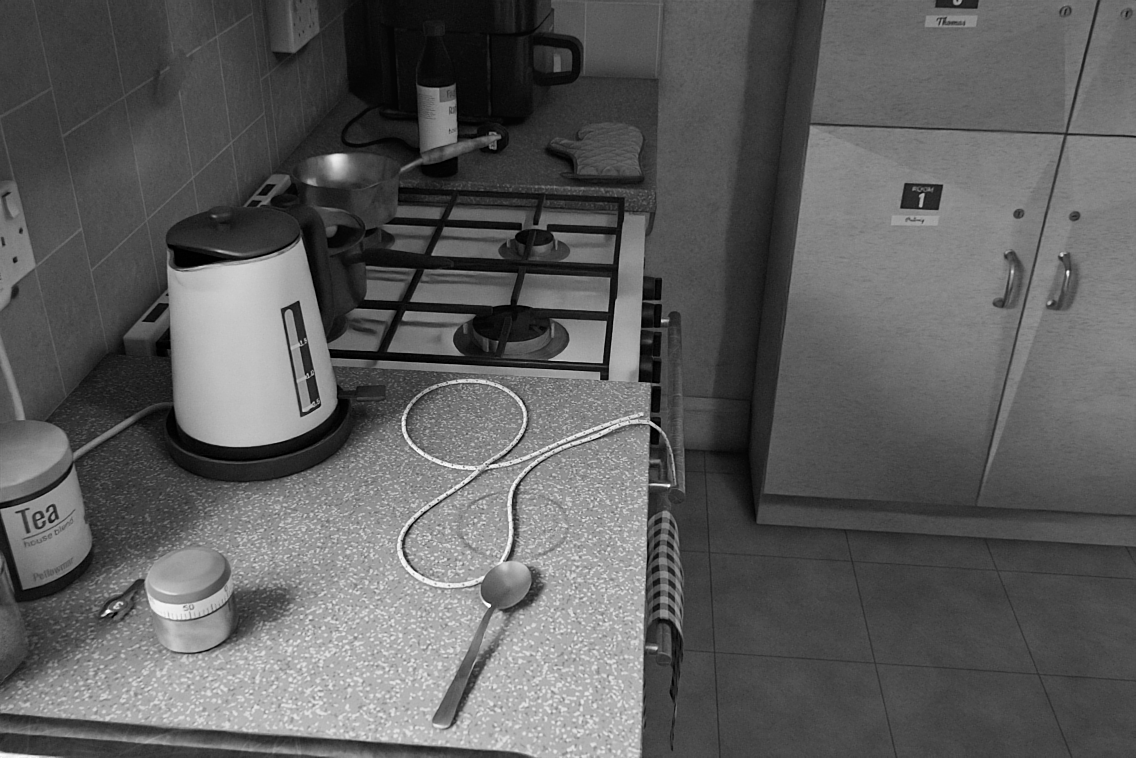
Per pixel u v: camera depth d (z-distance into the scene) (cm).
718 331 261.2
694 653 213.9
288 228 101.4
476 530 98.7
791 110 223.9
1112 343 215.4
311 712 80.0
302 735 77.7
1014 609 226.3
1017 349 217.7
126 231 128.8
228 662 84.1
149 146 133.6
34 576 88.7
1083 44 188.8
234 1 158.3
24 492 85.2
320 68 201.2
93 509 100.5
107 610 88.6
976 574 235.7
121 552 95.2
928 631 220.3
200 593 82.6
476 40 192.8
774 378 228.3
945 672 210.6
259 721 79.2
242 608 89.4
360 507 101.4
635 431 113.3
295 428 105.0
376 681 82.7
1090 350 216.5
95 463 106.8
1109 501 233.2
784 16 225.2
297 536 97.5
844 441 231.1
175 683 82.2
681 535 245.7
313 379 105.3
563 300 148.8
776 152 239.1
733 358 264.4
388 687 82.2
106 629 87.0
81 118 117.2
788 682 207.7
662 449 275.5
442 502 102.2
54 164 112.4
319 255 113.9
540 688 82.4
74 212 116.8
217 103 154.0
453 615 89.1
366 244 162.7
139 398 117.4
